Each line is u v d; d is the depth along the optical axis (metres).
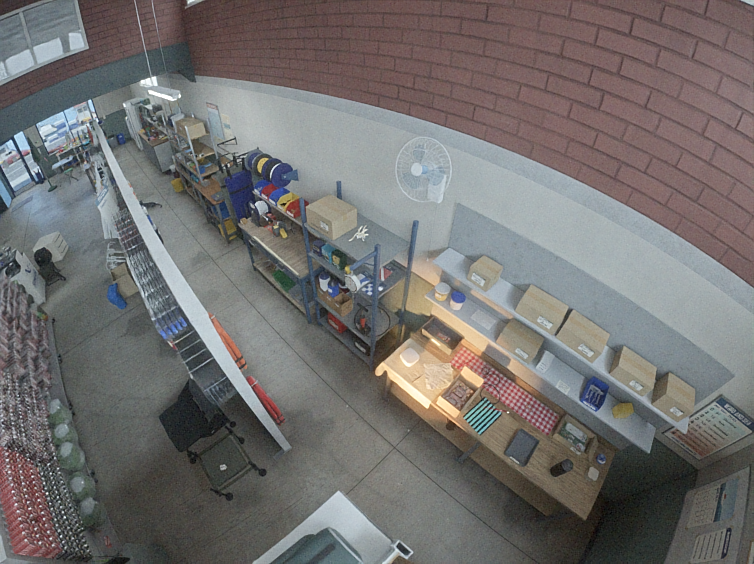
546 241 1.813
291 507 2.562
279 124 3.267
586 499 1.844
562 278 1.834
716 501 1.082
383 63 1.944
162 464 2.712
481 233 2.151
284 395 3.408
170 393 3.313
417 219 2.563
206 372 1.763
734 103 0.696
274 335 3.984
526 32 1.224
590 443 2.134
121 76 3.435
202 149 5.236
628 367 1.536
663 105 0.954
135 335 3.863
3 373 2.000
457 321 2.832
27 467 1.606
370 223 2.956
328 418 3.238
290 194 3.823
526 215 1.830
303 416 3.243
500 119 1.619
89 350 3.615
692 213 1.070
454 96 1.740
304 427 3.155
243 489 2.645
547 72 1.278
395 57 1.852
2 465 1.339
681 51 0.764
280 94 2.958
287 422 3.185
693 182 1.006
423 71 1.780
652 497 1.787
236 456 2.584
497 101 1.568
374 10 1.722
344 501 1.045
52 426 2.555
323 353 3.818
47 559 1.190
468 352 2.865
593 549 1.992
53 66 2.599
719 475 1.209
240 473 2.757
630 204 1.310
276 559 0.787
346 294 3.496
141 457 2.726
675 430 1.551
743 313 0.999
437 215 2.383
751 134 0.693
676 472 1.636
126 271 4.460
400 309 3.449
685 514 1.279
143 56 3.501
